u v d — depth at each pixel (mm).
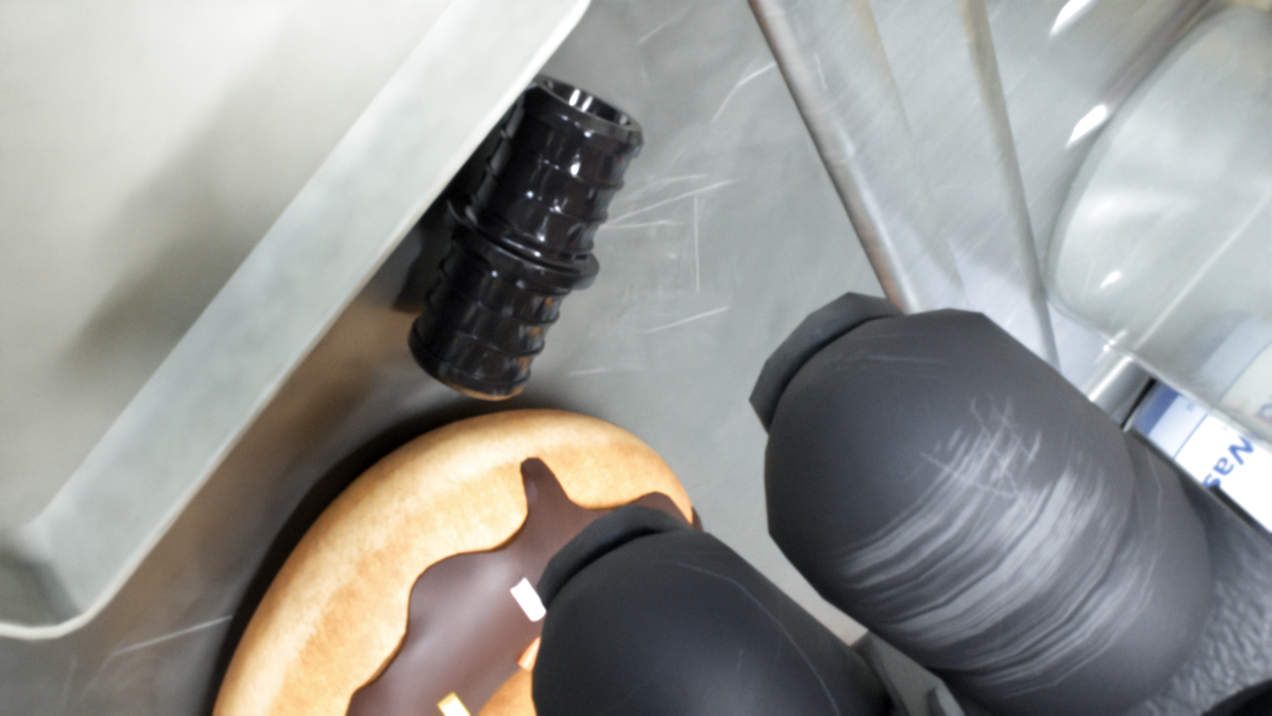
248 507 169
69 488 142
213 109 127
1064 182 303
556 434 178
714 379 235
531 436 175
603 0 160
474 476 166
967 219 263
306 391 164
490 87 137
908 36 207
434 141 138
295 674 161
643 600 60
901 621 51
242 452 163
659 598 60
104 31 115
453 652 160
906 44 208
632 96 174
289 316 139
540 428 177
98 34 115
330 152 141
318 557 164
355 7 132
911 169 232
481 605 161
